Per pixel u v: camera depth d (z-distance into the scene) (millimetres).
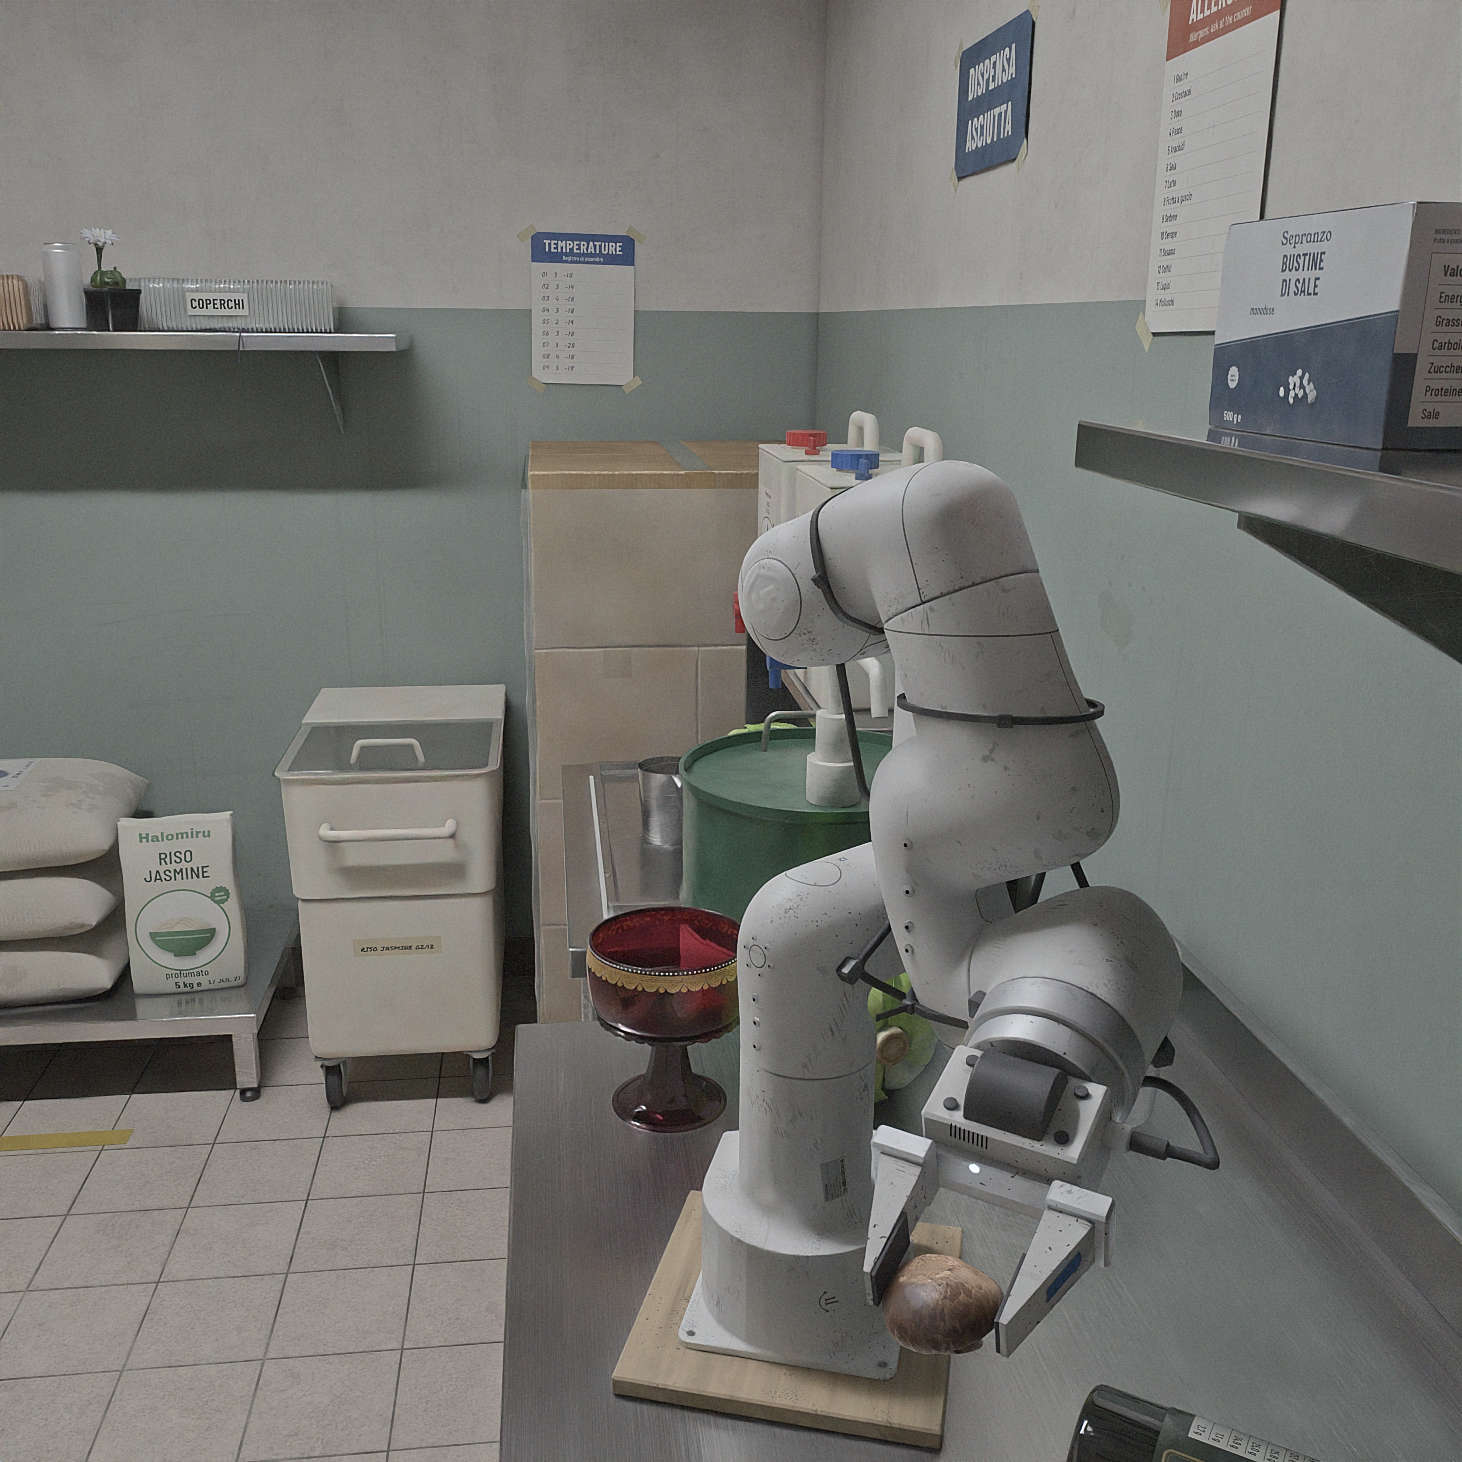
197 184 2775
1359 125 1000
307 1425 1966
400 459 2967
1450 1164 928
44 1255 2320
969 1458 773
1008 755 641
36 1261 2302
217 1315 2181
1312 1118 1033
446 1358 2096
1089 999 613
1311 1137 1035
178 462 2914
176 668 3030
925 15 2107
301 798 2515
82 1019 2677
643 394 2992
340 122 2776
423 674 3100
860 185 2563
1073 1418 802
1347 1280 921
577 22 2778
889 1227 559
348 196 2814
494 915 2675
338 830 2541
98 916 2675
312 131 2774
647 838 2003
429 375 2928
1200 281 1238
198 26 2699
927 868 682
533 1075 1161
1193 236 1249
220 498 2944
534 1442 781
